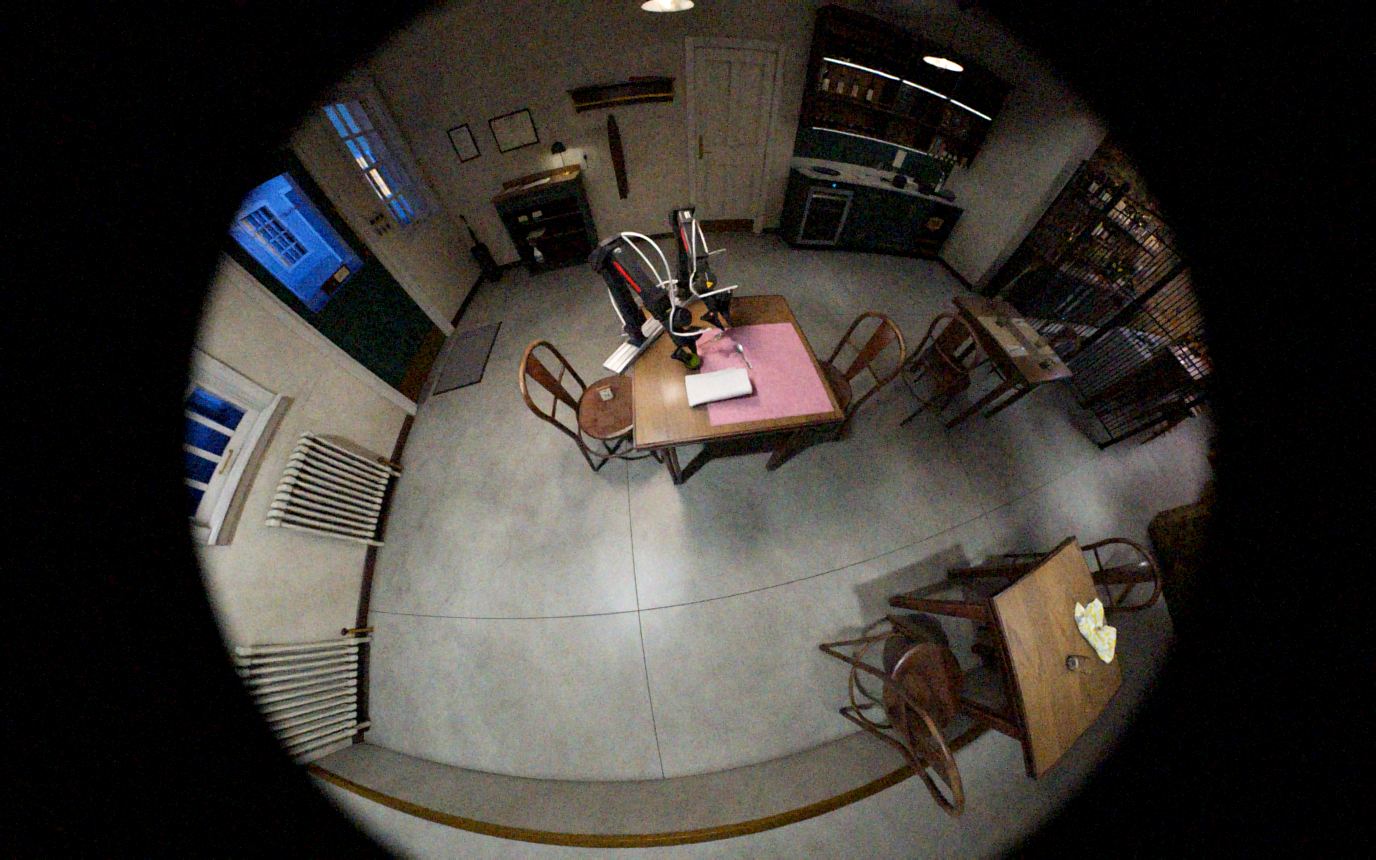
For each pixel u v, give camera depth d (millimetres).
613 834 543
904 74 1322
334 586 945
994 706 695
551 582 1308
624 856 485
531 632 1177
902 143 2035
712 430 897
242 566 484
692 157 2270
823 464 1634
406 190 1561
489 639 1138
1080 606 530
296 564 758
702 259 849
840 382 1369
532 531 1436
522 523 1456
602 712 1011
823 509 1500
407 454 1666
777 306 1219
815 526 1456
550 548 1395
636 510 1507
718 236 3130
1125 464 1547
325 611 843
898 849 438
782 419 917
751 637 1196
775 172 2499
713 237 3113
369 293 1374
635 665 1130
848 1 933
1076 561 612
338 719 614
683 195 2656
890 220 2601
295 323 826
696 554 1395
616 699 1046
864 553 1373
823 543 1409
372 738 735
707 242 3036
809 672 1101
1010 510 1432
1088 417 1847
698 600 1285
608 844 505
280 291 720
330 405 1101
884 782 592
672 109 1820
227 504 458
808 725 975
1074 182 1270
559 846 482
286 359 801
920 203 2365
